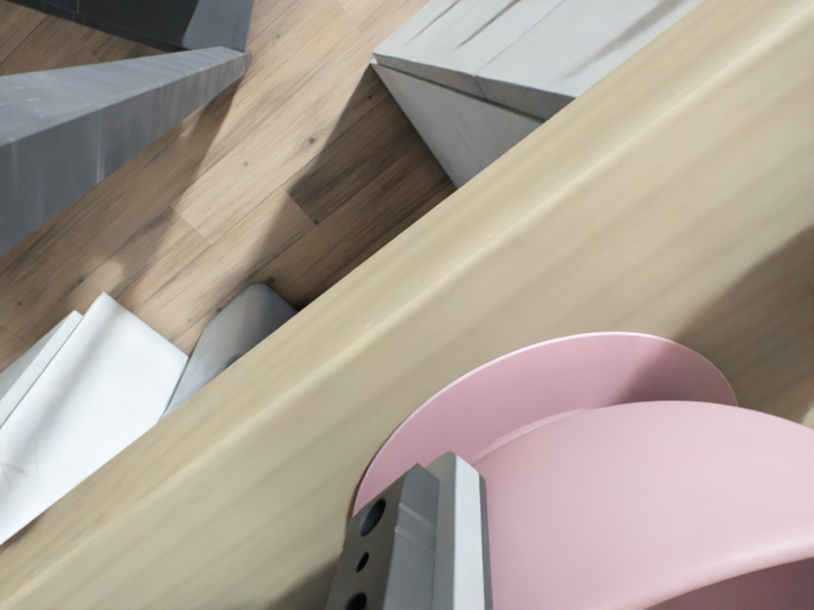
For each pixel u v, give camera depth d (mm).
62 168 143
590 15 238
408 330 101
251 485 115
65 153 143
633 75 103
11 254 833
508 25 321
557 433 87
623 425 82
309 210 882
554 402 114
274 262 918
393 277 108
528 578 65
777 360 124
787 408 135
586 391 114
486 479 85
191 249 880
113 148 185
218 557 126
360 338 102
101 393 740
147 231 852
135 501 114
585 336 109
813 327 121
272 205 866
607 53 195
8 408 607
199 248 882
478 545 68
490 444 116
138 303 913
